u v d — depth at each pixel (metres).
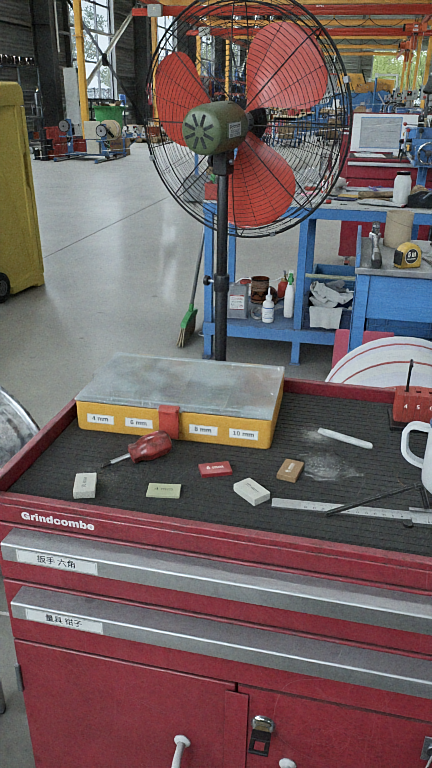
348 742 0.772
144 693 0.819
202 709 0.806
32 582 0.784
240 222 1.883
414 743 0.748
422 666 0.683
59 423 0.878
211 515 0.715
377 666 0.681
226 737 0.814
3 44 17.087
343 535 0.686
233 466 0.811
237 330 3.171
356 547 0.658
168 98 1.827
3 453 1.650
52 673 0.843
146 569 0.686
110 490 0.757
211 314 3.171
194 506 0.730
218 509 0.726
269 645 0.705
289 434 0.891
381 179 4.570
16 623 0.817
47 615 0.752
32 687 0.866
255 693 0.772
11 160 3.929
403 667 0.681
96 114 15.867
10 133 3.882
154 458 0.812
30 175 4.107
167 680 0.798
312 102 1.626
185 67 1.747
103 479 0.777
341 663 0.684
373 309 1.854
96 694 0.841
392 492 0.713
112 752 0.887
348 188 3.326
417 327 3.001
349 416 0.945
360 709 0.746
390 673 0.674
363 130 4.842
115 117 15.803
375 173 4.544
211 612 0.732
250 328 3.152
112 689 0.830
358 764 0.784
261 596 0.665
